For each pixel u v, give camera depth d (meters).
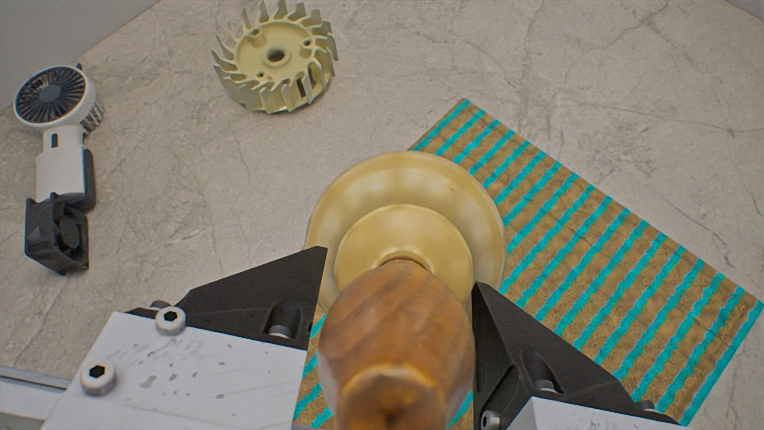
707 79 0.574
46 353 0.477
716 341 0.449
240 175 0.549
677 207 0.510
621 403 0.131
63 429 0.090
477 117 0.561
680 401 0.430
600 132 0.551
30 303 0.498
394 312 0.071
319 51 0.566
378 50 0.613
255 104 0.563
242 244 0.515
